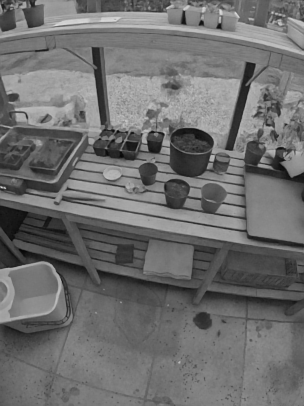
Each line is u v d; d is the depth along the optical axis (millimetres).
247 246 943
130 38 638
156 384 1280
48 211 1024
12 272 1299
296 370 1301
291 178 1155
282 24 5687
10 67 4697
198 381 1295
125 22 666
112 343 1437
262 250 945
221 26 687
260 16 768
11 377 1206
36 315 1130
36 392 1172
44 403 1134
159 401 1212
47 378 1244
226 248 978
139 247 1648
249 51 604
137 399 1213
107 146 1181
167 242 1629
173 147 1065
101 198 1025
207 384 1281
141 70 4249
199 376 1316
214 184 1013
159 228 964
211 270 1175
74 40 659
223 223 989
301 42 600
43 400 1146
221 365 1360
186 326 1531
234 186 1126
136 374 1316
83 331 1473
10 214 1594
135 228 987
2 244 1534
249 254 1627
